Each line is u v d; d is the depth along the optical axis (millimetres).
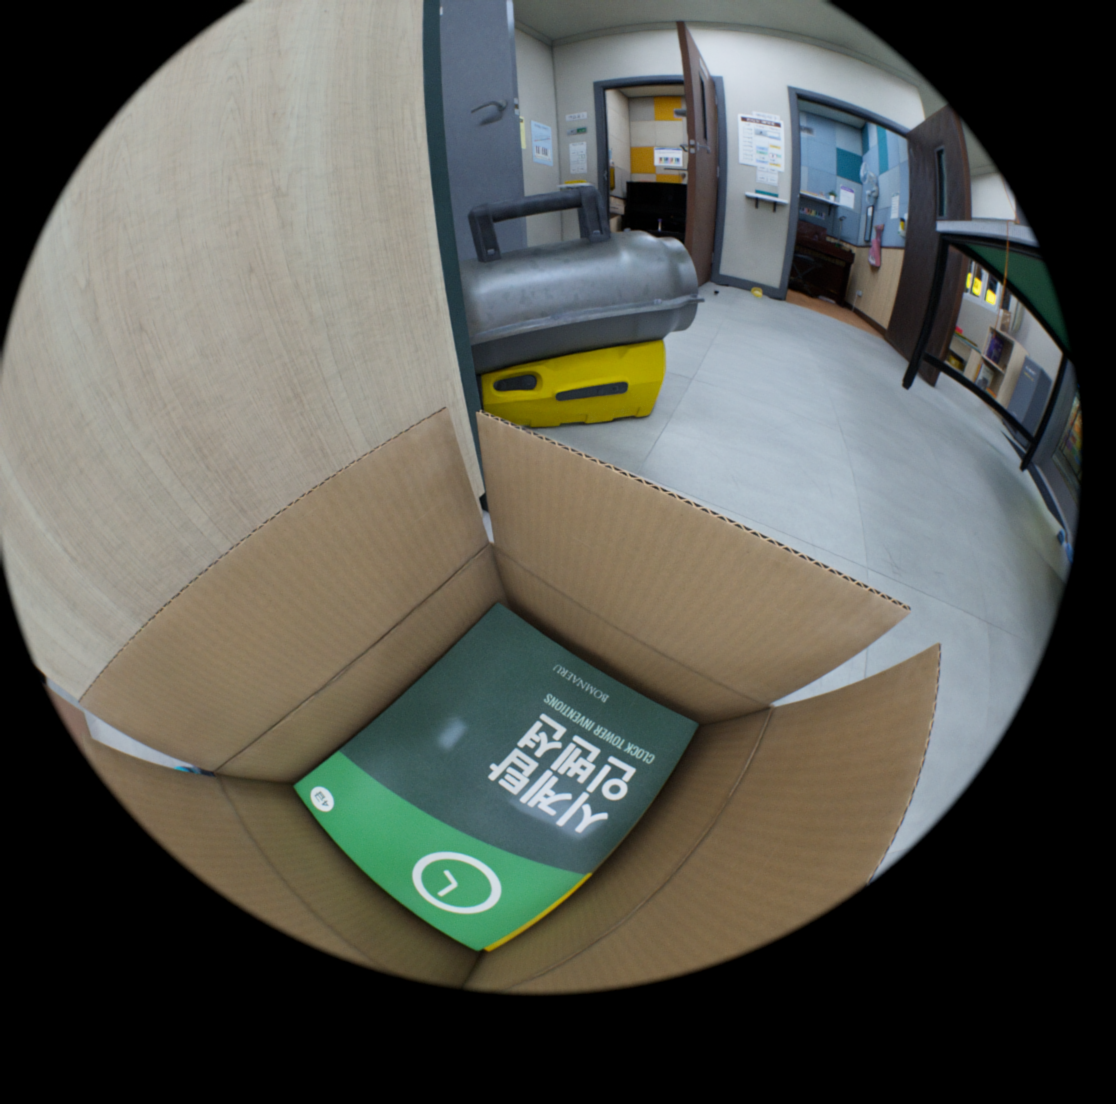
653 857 82
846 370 920
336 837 97
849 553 345
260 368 160
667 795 151
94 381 55
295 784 129
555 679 240
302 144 104
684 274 452
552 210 438
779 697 123
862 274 2149
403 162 171
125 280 54
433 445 180
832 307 2397
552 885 85
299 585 132
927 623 199
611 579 174
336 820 112
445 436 185
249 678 108
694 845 70
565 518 174
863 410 676
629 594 170
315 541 136
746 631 123
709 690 166
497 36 521
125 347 70
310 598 139
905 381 823
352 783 148
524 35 1142
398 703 218
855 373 905
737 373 835
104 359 58
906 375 820
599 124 1926
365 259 193
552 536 191
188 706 69
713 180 1658
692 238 1508
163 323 90
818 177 1989
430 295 256
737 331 1183
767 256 1951
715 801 96
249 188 96
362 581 166
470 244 1358
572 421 628
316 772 147
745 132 1328
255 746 106
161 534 115
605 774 169
